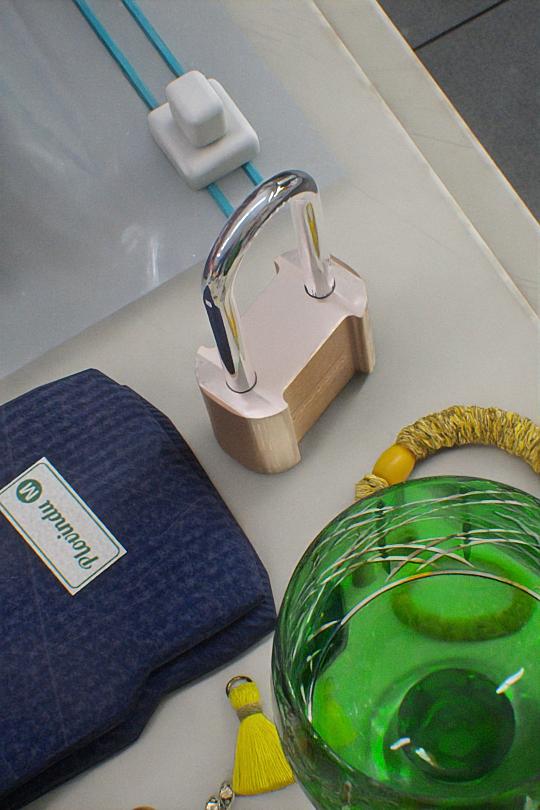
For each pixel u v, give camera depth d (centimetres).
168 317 60.0
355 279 55.3
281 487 57.7
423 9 149.6
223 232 48.4
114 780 55.0
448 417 56.9
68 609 54.5
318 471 57.7
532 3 148.9
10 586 54.9
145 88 61.7
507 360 58.5
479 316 59.1
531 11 148.7
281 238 60.6
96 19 62.8
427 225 60.3
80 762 54.5
